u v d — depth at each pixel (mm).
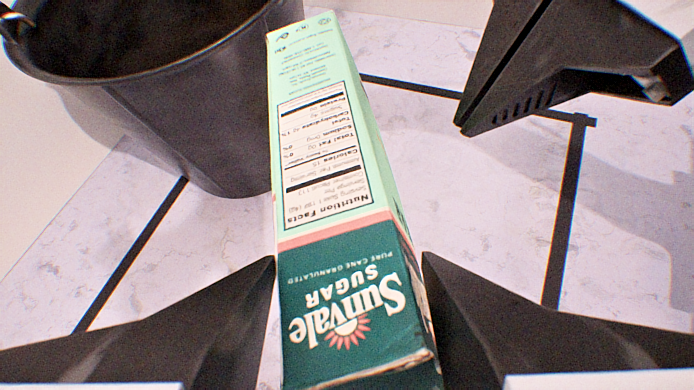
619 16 100
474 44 644
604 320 66
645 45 95
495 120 144
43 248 545
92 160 602
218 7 532
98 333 66
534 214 471
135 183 585
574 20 109
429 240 472
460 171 518
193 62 308
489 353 58
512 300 76
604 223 453
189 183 570
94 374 56
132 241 530
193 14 532
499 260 447
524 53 124
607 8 102
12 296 510
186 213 543
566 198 476
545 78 119
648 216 450
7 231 516
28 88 492
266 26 333
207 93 343
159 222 541
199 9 530
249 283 90
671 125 510
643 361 55
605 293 412
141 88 316
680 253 423
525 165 509
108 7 464
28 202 531
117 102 330
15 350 61
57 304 495
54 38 401
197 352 59
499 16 131
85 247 536
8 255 525
